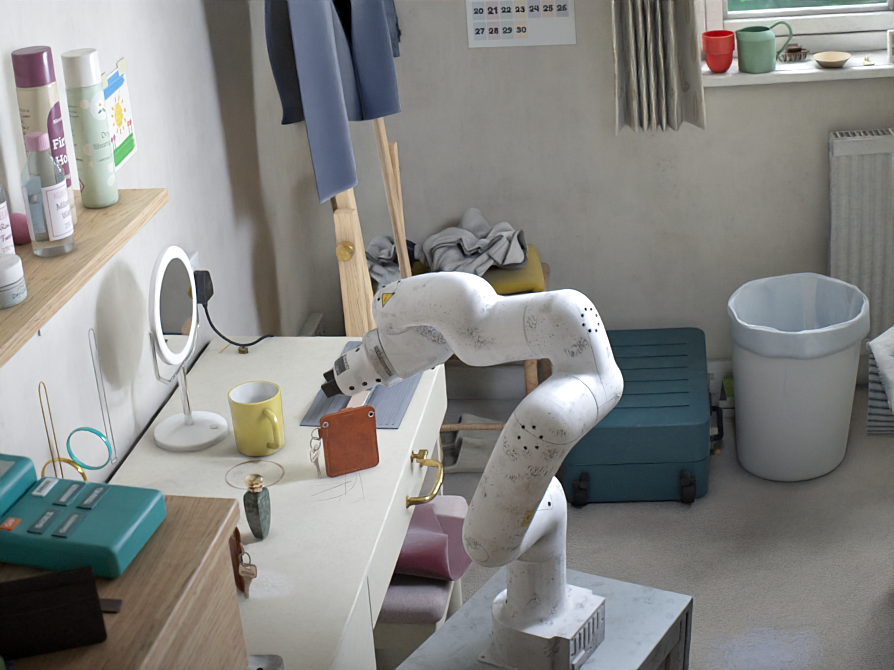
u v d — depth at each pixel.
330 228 3.451
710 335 3.542
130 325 2.148
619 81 3.236
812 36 3.463
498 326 1.596
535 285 3.156
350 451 1.931
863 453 3.088
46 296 1.509
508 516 1.518
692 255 3.508
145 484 1.962
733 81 3.353
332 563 1.704
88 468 1.832
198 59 2.543
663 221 3.508
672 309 3.553
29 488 1.157
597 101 3.484
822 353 2.912
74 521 1.085
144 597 1.019
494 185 3.600
